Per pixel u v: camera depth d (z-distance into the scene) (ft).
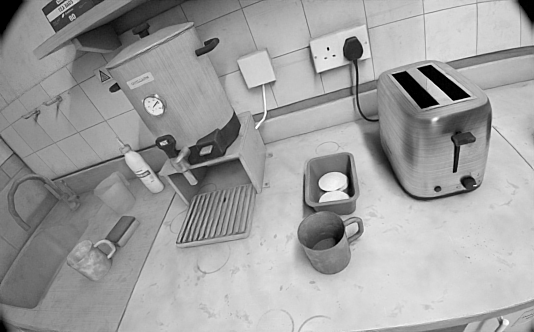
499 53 2.193
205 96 1.866
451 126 1.332
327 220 1.621
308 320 1.410
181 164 1.849
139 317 1.779
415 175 1.596
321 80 2.522
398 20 2.111
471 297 1.194
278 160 2.620
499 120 1.984
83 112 2.894
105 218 2.939
